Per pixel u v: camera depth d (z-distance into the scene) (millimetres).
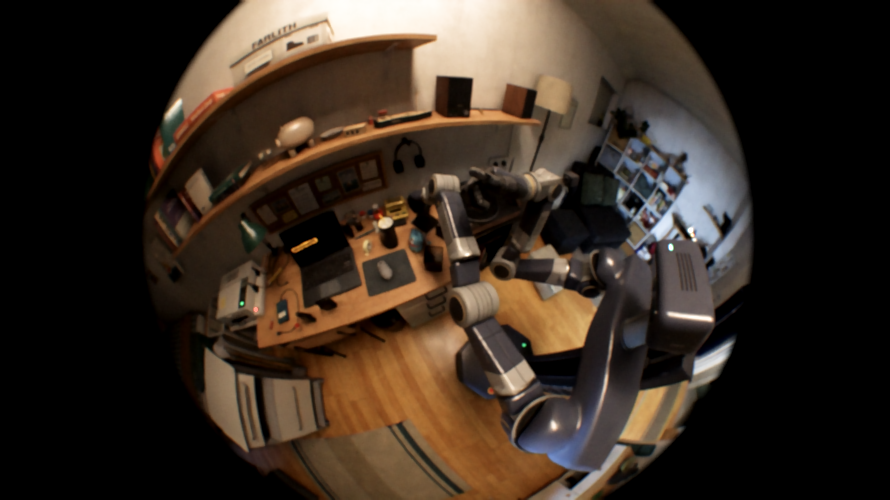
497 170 290
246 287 514
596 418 89
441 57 547
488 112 793
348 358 988
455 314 345
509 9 369
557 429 107
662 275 104
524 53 625
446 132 881
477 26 449
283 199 627
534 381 226
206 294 412
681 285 68
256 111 296
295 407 391
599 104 1371
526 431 133
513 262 528
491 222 971
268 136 407
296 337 474
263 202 556
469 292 336
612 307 228
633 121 1300
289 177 593
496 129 1001
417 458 496
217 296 522
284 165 398
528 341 949
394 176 931
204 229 314
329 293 622
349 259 740
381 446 533
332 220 683
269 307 519
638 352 140
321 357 938
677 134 647
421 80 606
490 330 316
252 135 346
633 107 1172
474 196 287
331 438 467
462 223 394
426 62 544
